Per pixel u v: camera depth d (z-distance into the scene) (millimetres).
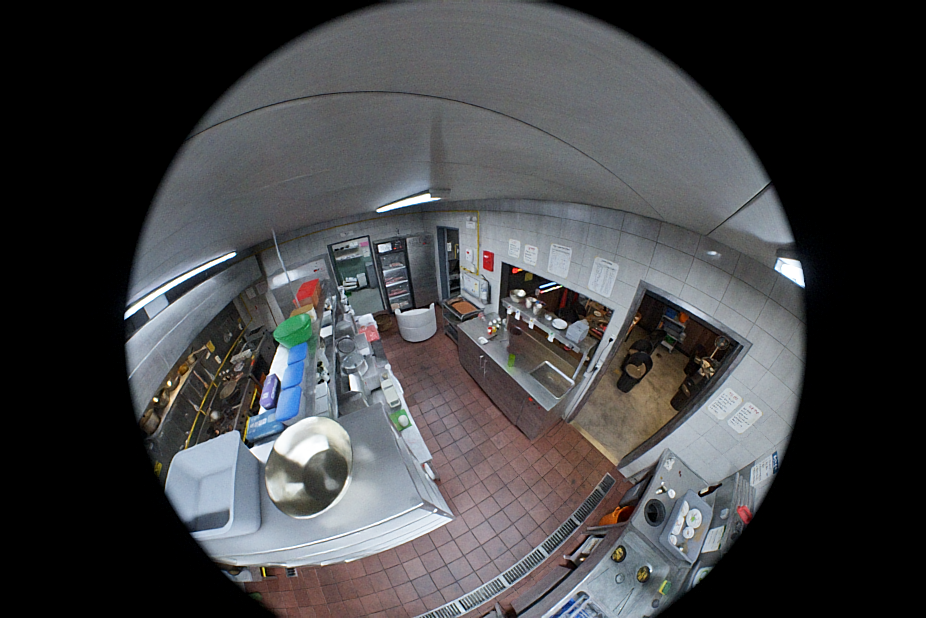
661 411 2223
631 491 1328
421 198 1144
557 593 532
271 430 612
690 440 918
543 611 417
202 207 118
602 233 1305
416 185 762
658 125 75
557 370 2021
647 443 1396
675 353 3309
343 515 377
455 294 5785
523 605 628
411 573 995
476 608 718
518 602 697
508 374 2053
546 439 2229
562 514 1436
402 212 4053
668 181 201
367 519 383
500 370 2194
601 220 1263
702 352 2485
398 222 4140
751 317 452
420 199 1163
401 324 3702
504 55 53
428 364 3429
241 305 2712
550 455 2039
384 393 1775
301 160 177
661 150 116
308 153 164
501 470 1946
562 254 1740
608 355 1627
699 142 58
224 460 341
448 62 61
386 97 97
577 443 2120
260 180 171
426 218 4189
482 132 206
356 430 633
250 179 147
